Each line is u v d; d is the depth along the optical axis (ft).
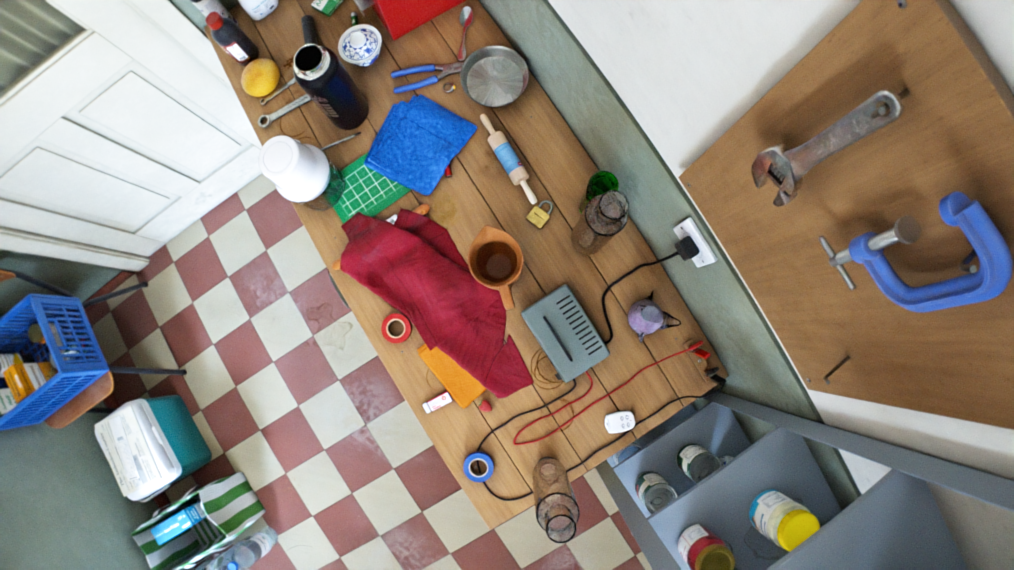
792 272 1.957
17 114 3.260
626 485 3.868
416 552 6.208
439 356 3.539
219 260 6.515
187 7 3.495
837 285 1.706
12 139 3.410
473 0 3.785
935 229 1.143
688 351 3.546
